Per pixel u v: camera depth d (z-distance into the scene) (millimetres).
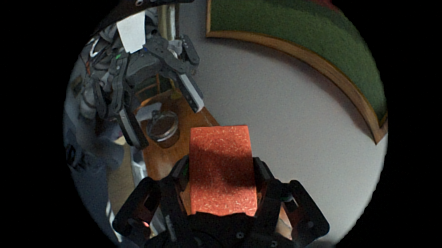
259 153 377
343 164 91
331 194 113
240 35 181
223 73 351
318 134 148
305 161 196
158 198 54
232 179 85
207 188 80
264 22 118
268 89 224
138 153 1130
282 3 54
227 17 170
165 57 65
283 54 144
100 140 245
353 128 67
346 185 71
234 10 138
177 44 84
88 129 142
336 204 83
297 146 210
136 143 53
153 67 70
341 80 63
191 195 76
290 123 208
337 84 72
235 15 149
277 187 57
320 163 153
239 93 329
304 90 146
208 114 597
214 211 70
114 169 340
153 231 203
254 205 72
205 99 646
